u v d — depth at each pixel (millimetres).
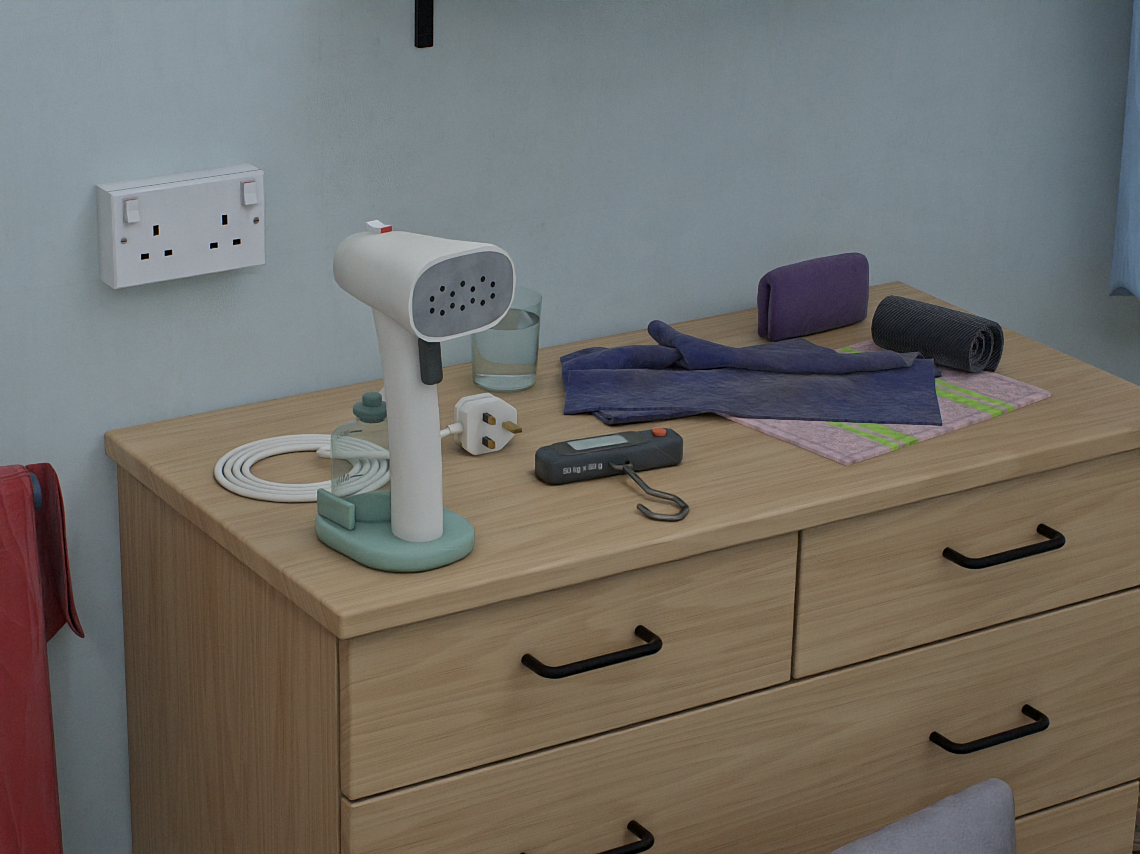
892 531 2491
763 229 2884
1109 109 3093
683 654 2404
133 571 2565
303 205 2585
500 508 2387
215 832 2509
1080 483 2601
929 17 2914
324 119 2569
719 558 2392
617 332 2825
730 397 2610
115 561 2597
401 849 2306
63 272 2476
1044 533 2580
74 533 2565
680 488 2437
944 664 2580
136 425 2549
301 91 2547
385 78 2590
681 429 2568
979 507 2540
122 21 2431
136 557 2552
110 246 2463
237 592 2374
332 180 2594
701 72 2780
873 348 2775
